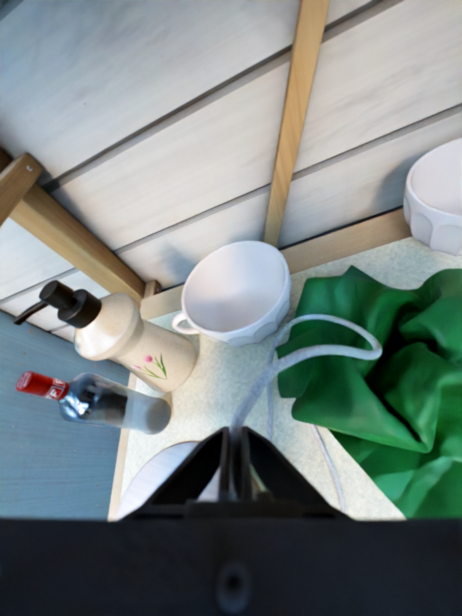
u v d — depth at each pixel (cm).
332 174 32.6
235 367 28.0
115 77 23.0
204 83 24.0
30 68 21.9
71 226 32.9
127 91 23.9
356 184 34.1
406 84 25.3
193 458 9.0
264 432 23.5
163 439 27.1
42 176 29.6
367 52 23.1
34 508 44.7
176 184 31.9
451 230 21.1
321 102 26.0
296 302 29.8
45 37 20.5
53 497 48.1
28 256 39.1
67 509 49.9
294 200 35.3
